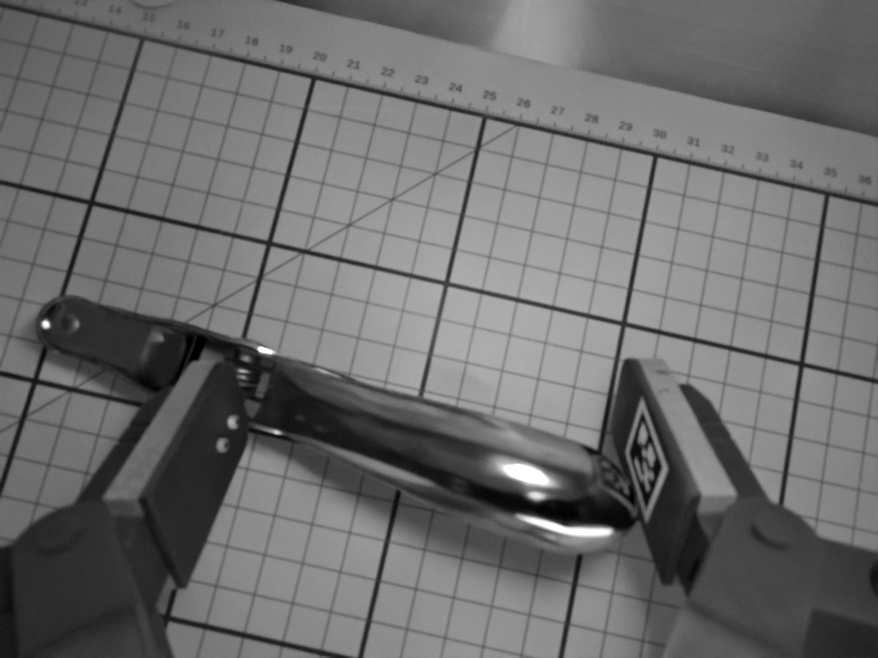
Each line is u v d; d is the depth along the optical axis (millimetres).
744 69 173
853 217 164
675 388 104
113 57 163
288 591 147
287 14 166
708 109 166
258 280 157
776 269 161
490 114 164
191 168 160
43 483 149
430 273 158
